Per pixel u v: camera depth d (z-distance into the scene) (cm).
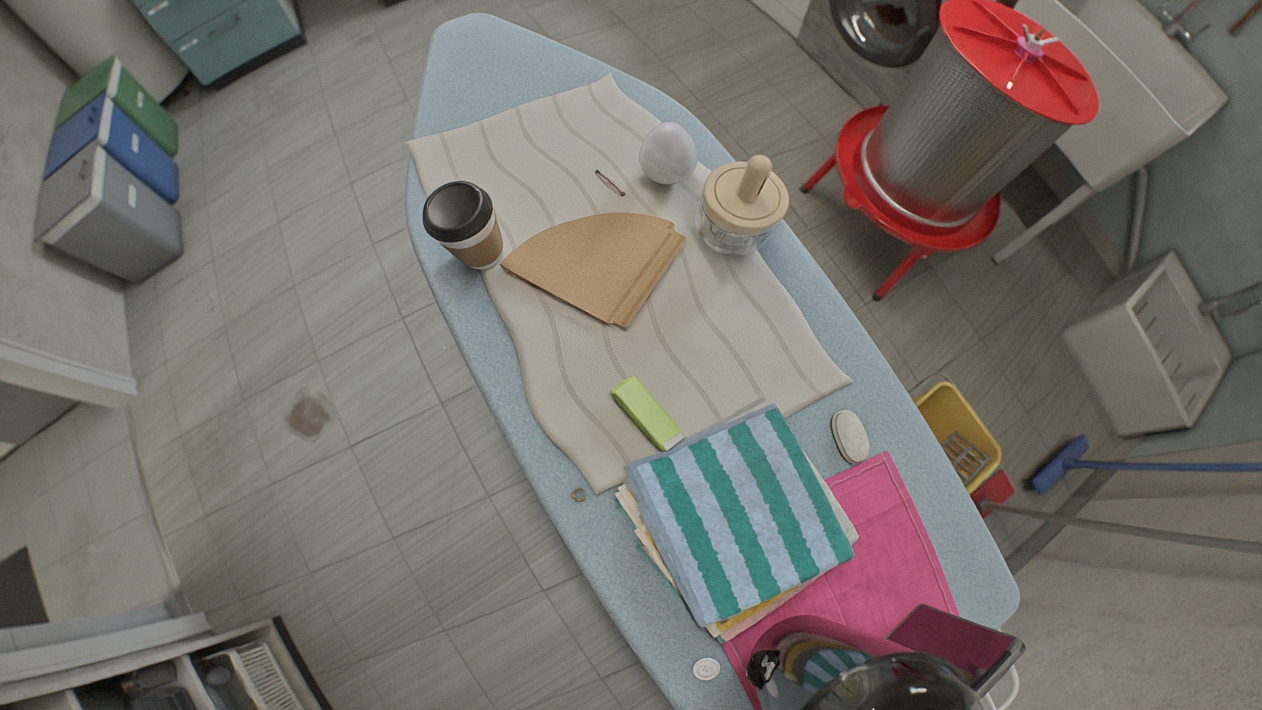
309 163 162.5
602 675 112.9
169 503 122.5
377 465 129.8
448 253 53.8
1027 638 81.9
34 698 36.8
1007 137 79.8
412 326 142.8
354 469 129.3
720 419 48.3
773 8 181.1
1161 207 119.7
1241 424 81.0
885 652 25.7
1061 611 82.1
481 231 44.4
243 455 129.1
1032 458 130.6
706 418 48.3
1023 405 136.2
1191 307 113.9
